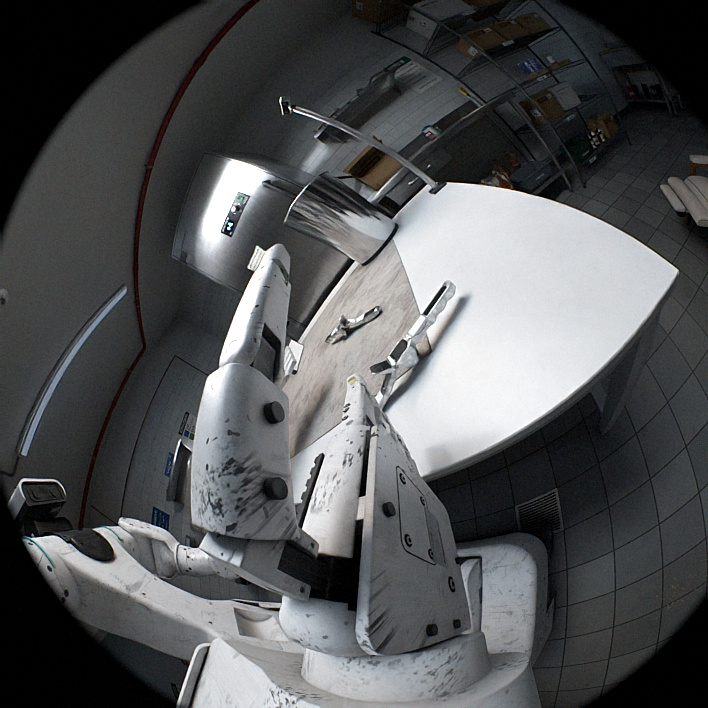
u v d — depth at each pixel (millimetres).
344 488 53
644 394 300
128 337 863
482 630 141
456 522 785
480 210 283
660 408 210
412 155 1009
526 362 149
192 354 1887
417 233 460
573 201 726
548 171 685
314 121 765
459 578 51
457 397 196
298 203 463
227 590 607
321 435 401
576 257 122
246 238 843
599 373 91
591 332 102
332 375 482
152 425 1109
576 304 118
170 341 1682
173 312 1747
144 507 568
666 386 200
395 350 266
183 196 759
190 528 845
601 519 258
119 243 348
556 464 564
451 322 246
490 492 748
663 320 233
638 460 237
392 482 60
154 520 576
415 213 555
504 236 217
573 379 108
